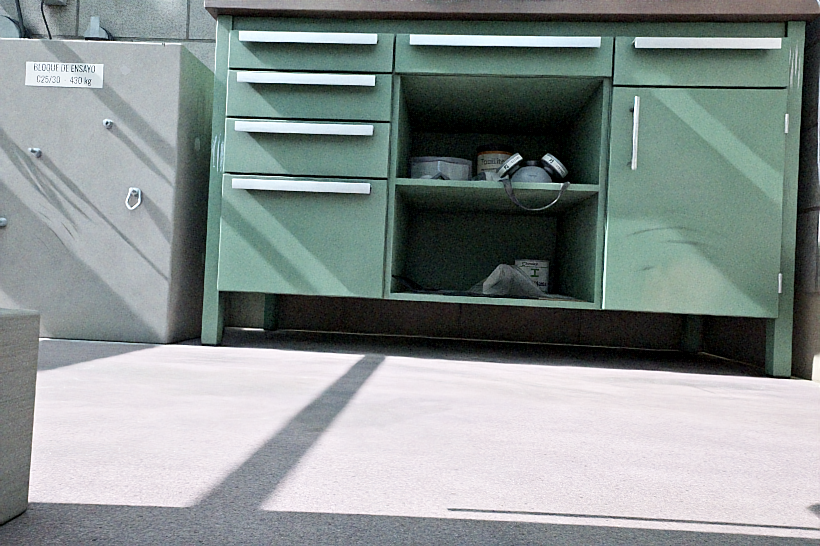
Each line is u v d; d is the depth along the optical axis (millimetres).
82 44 1570
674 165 1453
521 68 1482
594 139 1552
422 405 920
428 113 1844
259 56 1529
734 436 820
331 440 697
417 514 487
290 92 1521
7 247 1573
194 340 1667
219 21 1561
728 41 1416
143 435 685
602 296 1475
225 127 1532
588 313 2054
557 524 481
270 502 499
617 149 1463
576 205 1733
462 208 1927
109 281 1552
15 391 440
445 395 1012
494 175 1764
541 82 1524
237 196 1525
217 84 1558
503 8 1477
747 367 1650
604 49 1469
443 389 1069
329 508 491
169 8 2181
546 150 2042
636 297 1452
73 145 1566
